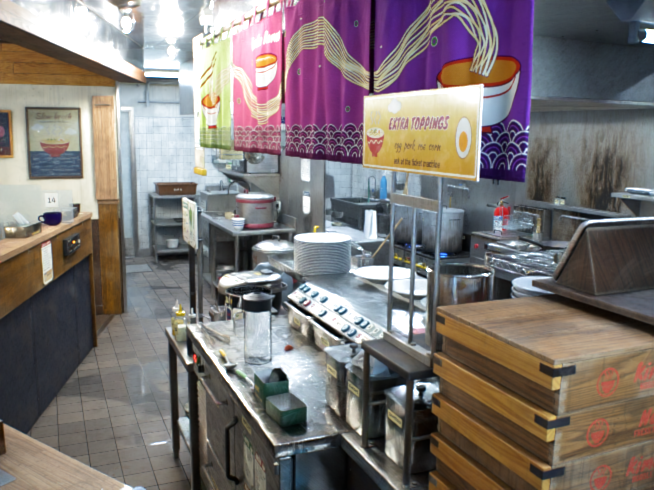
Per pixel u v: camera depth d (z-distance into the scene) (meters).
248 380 2.155
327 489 1.834
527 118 1.221
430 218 7.114
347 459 1.844
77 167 5.879
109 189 5.954
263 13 2.741
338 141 2.042
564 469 1.141
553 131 6.042
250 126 2.901
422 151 1.485
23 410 3.657
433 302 1.487
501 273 5.717
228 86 3.233
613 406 1.166
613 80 2.315
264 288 3.295
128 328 5.760
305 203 5.794
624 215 5.234
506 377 1.238
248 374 2.252
